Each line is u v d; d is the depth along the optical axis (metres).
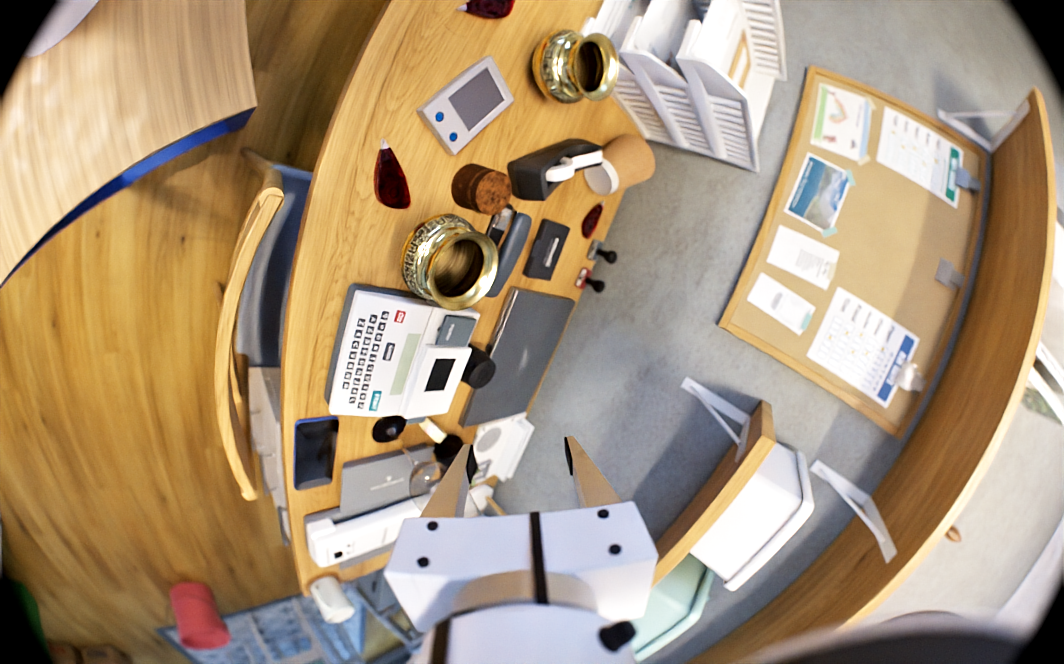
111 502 0.517
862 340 0.453
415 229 0.375
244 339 0.520
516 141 0.462
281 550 1.333
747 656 0.422
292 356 0.367
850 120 0.414
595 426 0.827
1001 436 0.138
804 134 0.487
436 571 0.125
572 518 0.156
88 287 0.381
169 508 0.760
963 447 0.211
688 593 0.483
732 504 0.415
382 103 0.301
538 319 0.698
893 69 0.311
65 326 0.329
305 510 0.482
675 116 0.513
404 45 0.275
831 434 0.495
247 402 0.445
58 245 0.254
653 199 0.722
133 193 0.421
